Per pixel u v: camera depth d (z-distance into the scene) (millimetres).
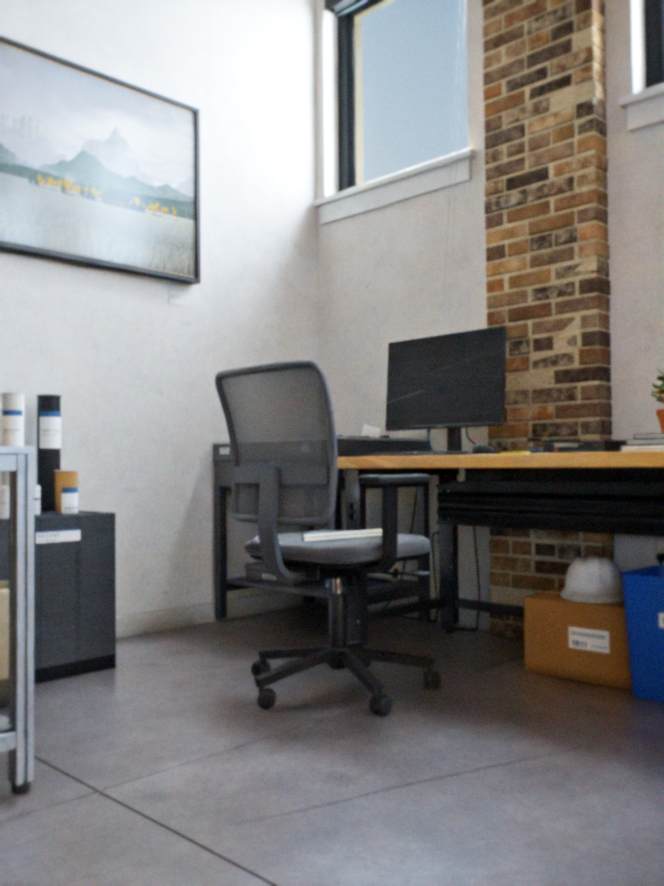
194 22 3852
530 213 3367
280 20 4241
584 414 3186
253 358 4057
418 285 3902
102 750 2100
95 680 2792
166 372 3694
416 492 3816
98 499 3439
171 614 3667
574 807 1727
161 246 3640
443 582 3552
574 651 2736
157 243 3626
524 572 3370
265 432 2508
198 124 3786
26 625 1846
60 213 3303
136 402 3580
